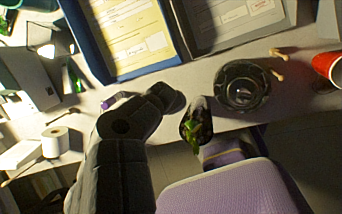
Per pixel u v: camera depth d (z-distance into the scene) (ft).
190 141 1.345
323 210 4.962
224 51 1.704
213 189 1.704
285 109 1.743
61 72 2.072
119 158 0.197
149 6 1.695
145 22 1.739
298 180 4.882
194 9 1.633
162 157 5.461
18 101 1.902
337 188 4.753
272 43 1.617
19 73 1.807
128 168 0.193
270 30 1.576
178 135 2.018
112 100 1.772
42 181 6.013
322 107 1.682
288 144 4.683
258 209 1.374
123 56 1.866
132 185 0.183
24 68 1.858
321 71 1.425
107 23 1.806
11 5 1.679
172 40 1.569
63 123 2.252
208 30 1.657
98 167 0.186
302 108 1.713
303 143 4.610
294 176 4.874
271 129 4.661
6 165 2.106
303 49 1.587
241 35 1.626
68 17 1.703
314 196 4.913
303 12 1.520
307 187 4.886
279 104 1.741
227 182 1.700
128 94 1.997
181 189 1.930
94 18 1.817
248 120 1.834
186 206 1.678
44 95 1.957
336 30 1.316
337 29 1.305
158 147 5.397
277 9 1.521
